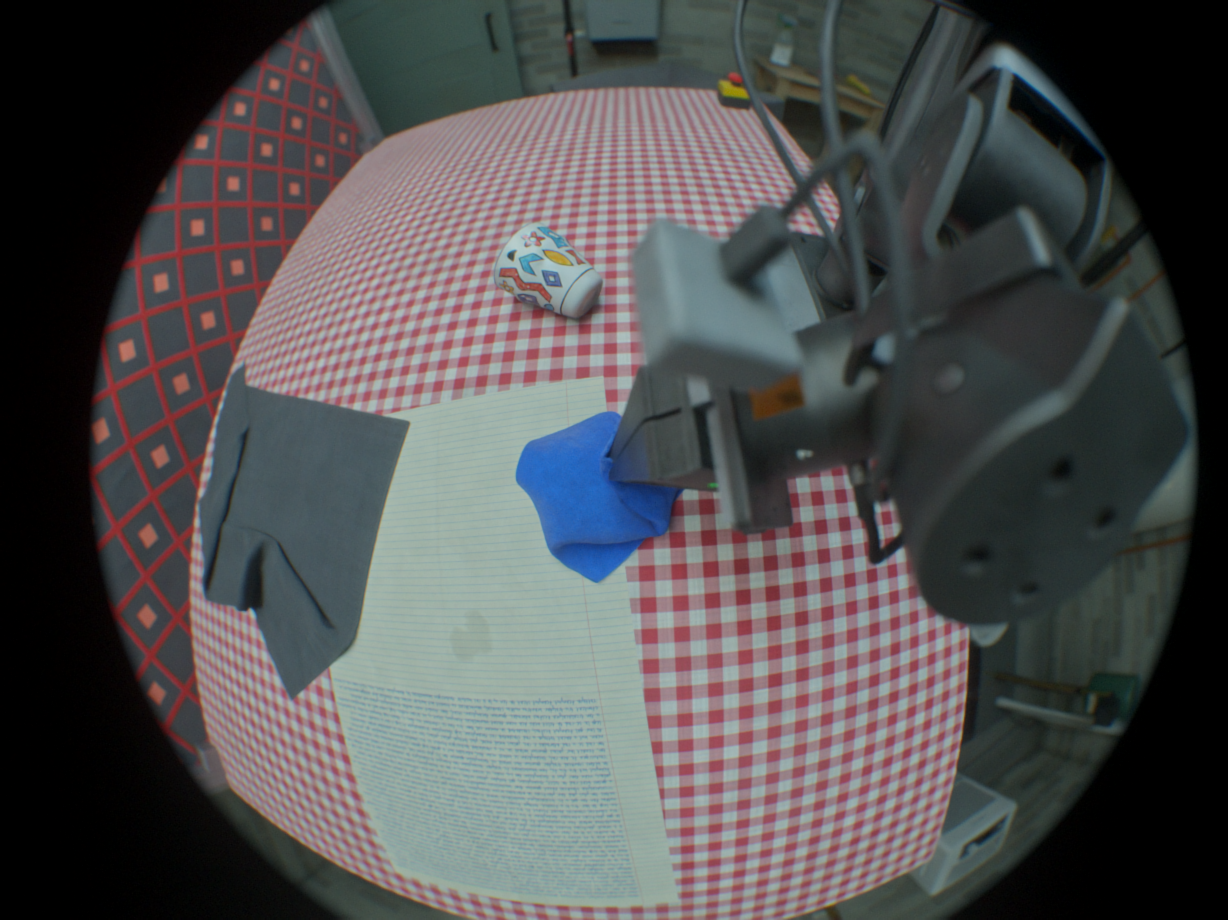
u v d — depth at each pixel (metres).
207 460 0.284
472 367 0.318
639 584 0.263
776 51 0.829
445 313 0.340
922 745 0.206
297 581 0.239
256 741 0.173
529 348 0.324
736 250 0.065
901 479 0.062
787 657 0.244
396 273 0.366
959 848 0.303
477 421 0.301
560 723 0.227
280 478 0.279
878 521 0.277
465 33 0.614
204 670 0.187
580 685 0.238
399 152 0.509
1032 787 0.476
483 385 0.312
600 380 0.313
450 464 0.289
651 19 0.724
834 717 0.225
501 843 0.181
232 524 0.258
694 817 0.199
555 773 0.212
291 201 0.375
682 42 0.912
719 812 0.200
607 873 0.175
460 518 0.275
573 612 0.255
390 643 0.239
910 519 0.055
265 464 0.284
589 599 0.259
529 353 0.322
